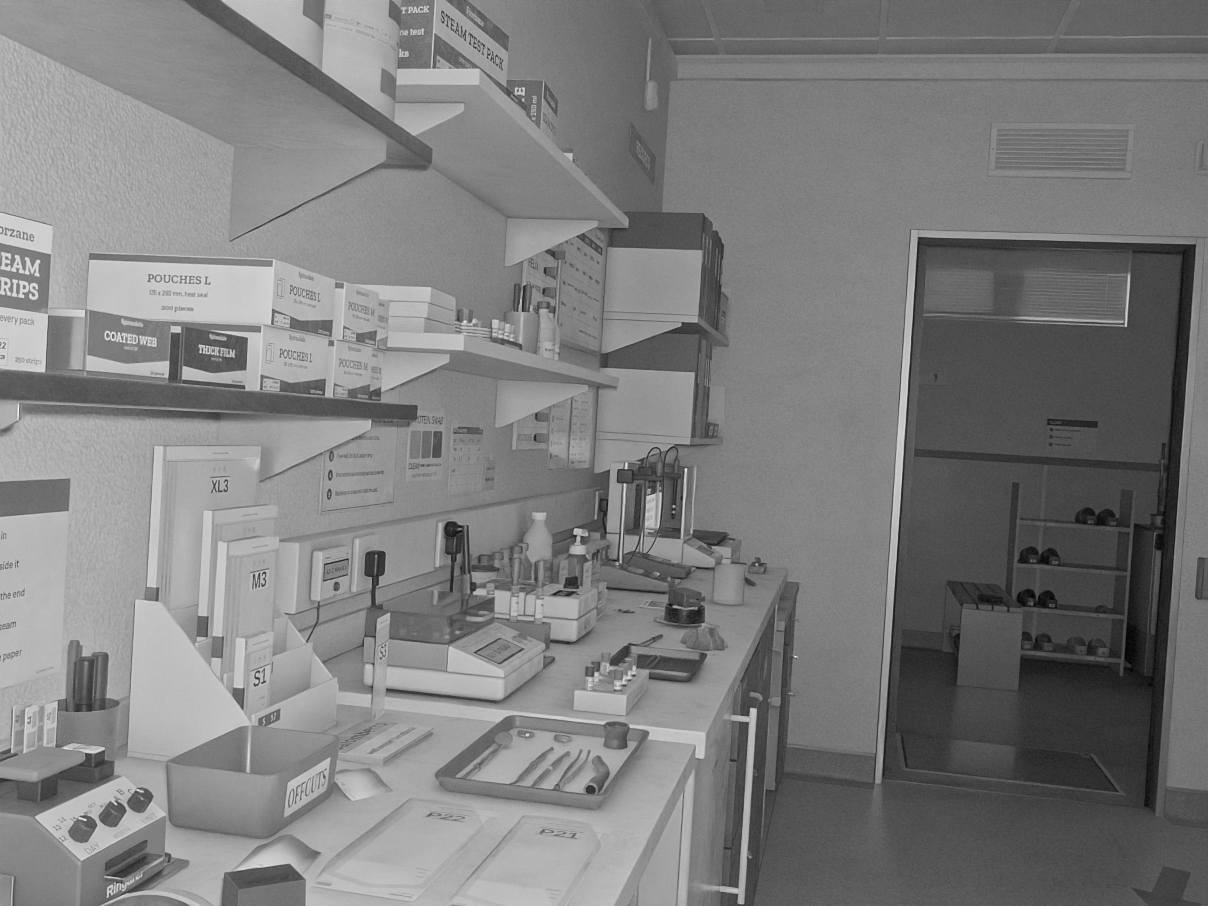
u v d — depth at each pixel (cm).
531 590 214.5
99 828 89.6
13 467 113.8
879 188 449.0
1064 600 739.9
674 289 365.2
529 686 173.7
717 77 457.5
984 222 441.5
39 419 117.0
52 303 117.8
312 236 172.3
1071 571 709.9
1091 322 736.4
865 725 451.6
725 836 214.9
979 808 426.5
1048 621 741.9
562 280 313.7
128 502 132.4
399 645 163.6
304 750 119.7
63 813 88.5
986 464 748.6
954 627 730.8
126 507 132.1
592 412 365.0
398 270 205.1
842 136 451.6
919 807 423.3
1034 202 437.9
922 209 445.9
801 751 456.3
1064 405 739.0
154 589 128.3
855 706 452.3
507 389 264.8
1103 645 728.7
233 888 81.7
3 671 113.8
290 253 166.0
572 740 144.3
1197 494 427.5
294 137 141.6
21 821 86.2
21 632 116.0
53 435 119.2
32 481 116.1
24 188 112.8
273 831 106.1
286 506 169.8
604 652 172.3
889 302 448.6
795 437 456.1
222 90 122.4
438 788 123.4
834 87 452.1
